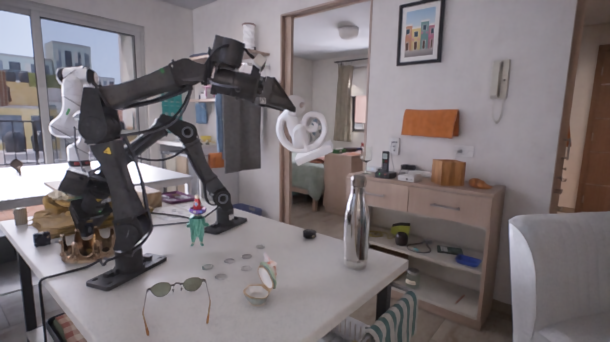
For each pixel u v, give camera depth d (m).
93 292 0.756
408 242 2.219
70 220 1.161
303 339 0.611
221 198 1.187
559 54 1.736
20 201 1.705
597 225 1.340
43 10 2.839
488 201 1.709
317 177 4.157
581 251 1.290
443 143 2.164
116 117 0.826
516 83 1.871
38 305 2.022
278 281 0.825
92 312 0.679
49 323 1.318
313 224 3.709
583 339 1.140
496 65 1.875
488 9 1.922
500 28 1.894
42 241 1.013
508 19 1.864
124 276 0.810
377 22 2.374
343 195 3.990
